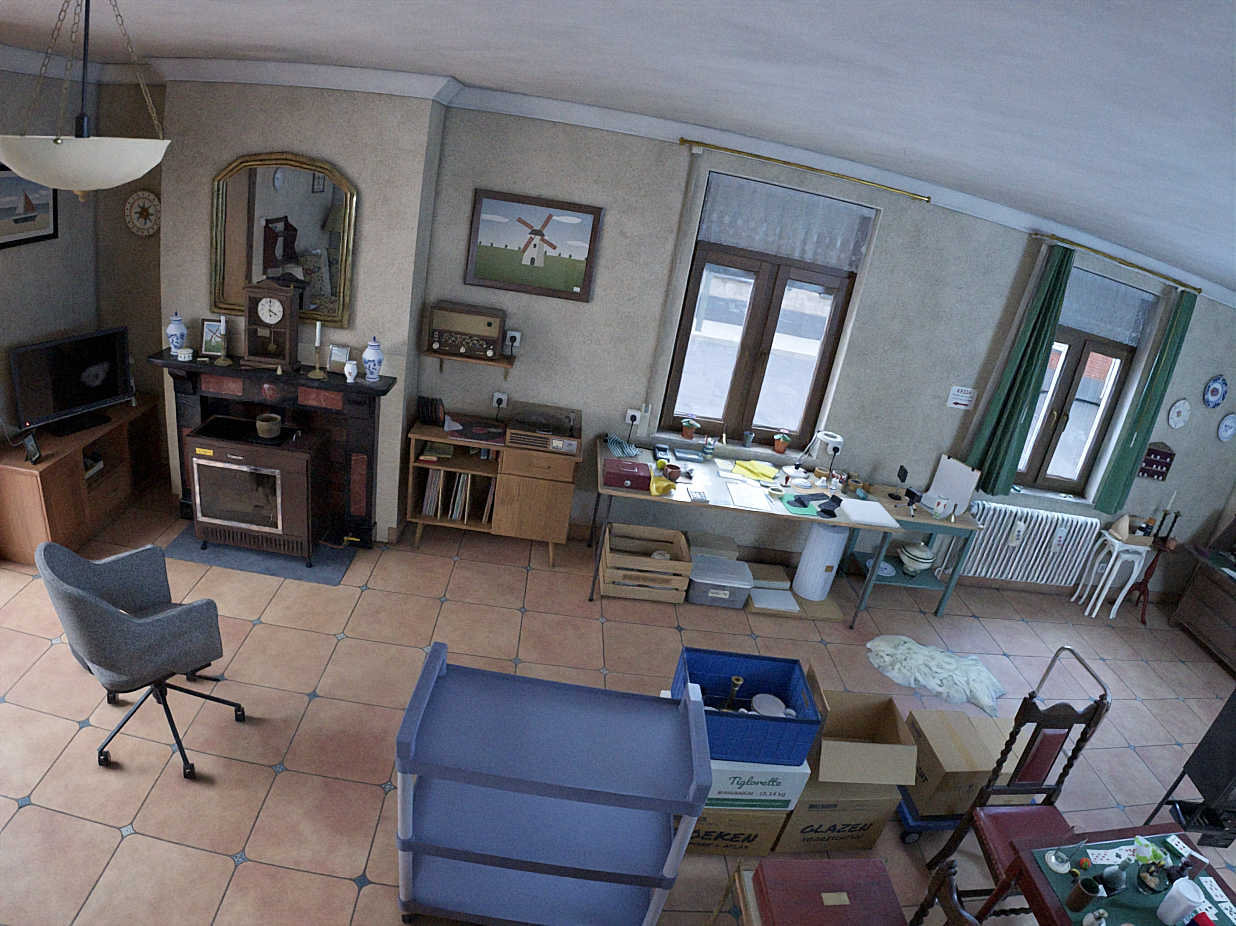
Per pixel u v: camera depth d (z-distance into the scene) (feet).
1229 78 2.639
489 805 6.677
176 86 10.308
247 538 12.183
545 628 12.302
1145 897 5.424
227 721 8.809
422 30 6.594
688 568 13.425
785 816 8.094
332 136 10.890
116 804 7.078
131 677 6.943
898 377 14.321
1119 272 13.505
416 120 10.881
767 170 12.596
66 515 10.833
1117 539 15.318
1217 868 8.468
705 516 15.422
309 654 10.463
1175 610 16.985
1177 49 2.551
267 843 7.248
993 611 15.483
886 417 14.670
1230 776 7.398
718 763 7.759
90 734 7.887
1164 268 13.250
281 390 12.241
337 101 10.666
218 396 12.218
